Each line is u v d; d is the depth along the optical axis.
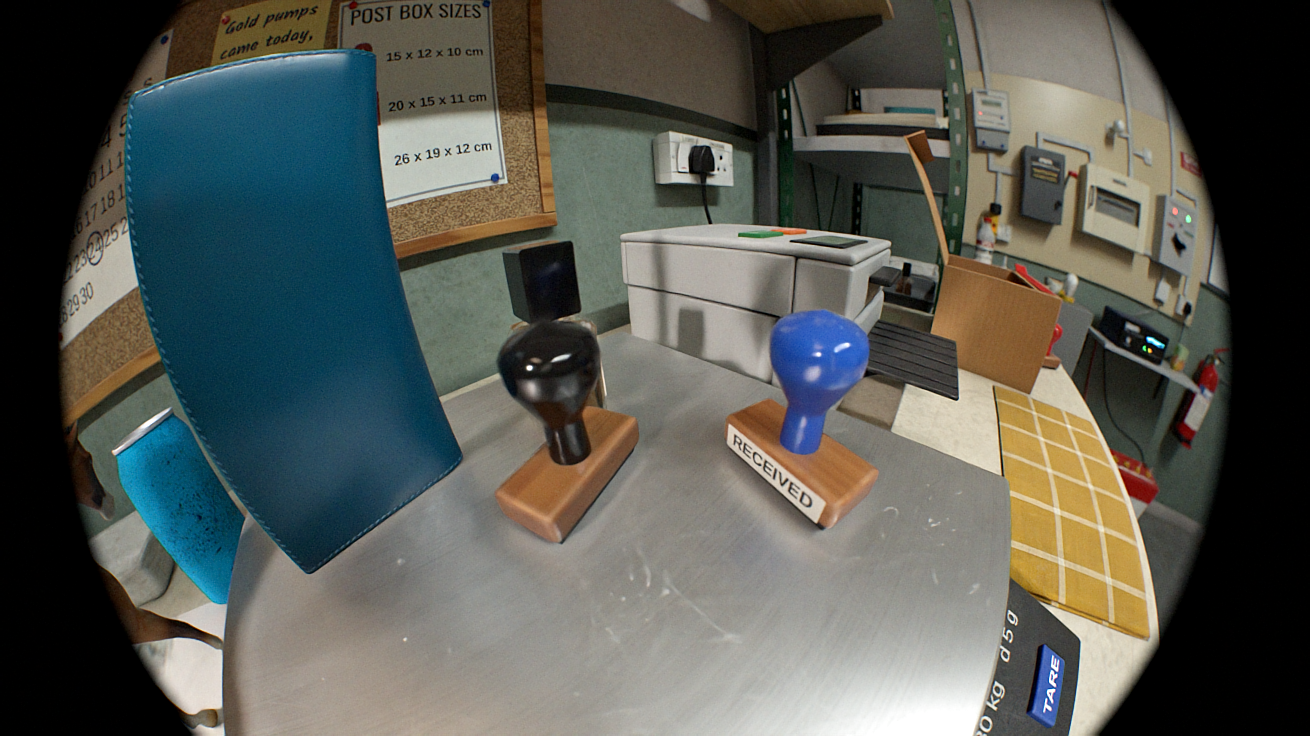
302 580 0.065
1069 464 0.118
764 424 0.121
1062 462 0.124
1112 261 0.436
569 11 0.258
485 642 0.064
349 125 0.064
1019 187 0.727
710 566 0.088
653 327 0.319
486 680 0.054
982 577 0.057
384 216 0.088
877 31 0.446
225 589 0.059
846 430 0.137
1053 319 0.173
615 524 0.105
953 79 0.280
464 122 0.242
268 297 0.057
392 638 0.058
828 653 0.056
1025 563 0.082
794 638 0.063
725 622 0.071
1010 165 0.720
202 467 0.073
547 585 0.083
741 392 0.176
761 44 0.437
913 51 0.473
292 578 0.063
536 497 0.095
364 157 0.073
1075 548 0.068
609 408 0.171
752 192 0.610
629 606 0.077
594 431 0.125
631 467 0.131
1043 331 0.186
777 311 0.213
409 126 0.208
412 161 0.224
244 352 0.052
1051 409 0.177
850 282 0.169
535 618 0.073
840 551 0.084
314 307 0.071
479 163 0.269
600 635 0.069
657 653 0.064
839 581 0.075
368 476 0.094
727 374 0.195
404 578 0.079
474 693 0.050
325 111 0.054
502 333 0.357
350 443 0.087
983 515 0.077
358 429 0.090
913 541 0.079
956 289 0.262
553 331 0.091
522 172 0.303
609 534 0.101
